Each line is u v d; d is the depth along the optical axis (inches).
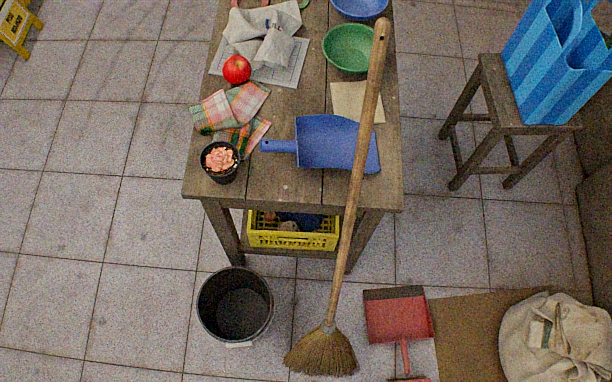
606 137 68.07
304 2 49.15
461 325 65.10
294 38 47.13
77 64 85.89
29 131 79.57
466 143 78.06
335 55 46.03
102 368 62.81
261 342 64.58
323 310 66.46
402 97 82.03
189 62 85.55
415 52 86.52
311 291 67.64
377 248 70.33
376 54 28.12
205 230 71.65
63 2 93.49
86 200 73.81
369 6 49.15
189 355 63.77
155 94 82.52
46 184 75.07
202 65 85.20
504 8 92.25
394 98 44.11
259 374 62.72
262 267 69.18
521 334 57.72
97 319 65.77
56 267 69.04
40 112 81.28
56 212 72.92
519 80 53.89
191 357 63.66
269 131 42.56
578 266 68.63
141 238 71.10
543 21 47.27
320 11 48.98
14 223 72.10
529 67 51.12
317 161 40.62
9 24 81.71
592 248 67.16
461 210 72.86
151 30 89.21
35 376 62.06
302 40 47.01
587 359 47.63
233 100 42.76
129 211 72.99
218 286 62.43
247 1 49.68
